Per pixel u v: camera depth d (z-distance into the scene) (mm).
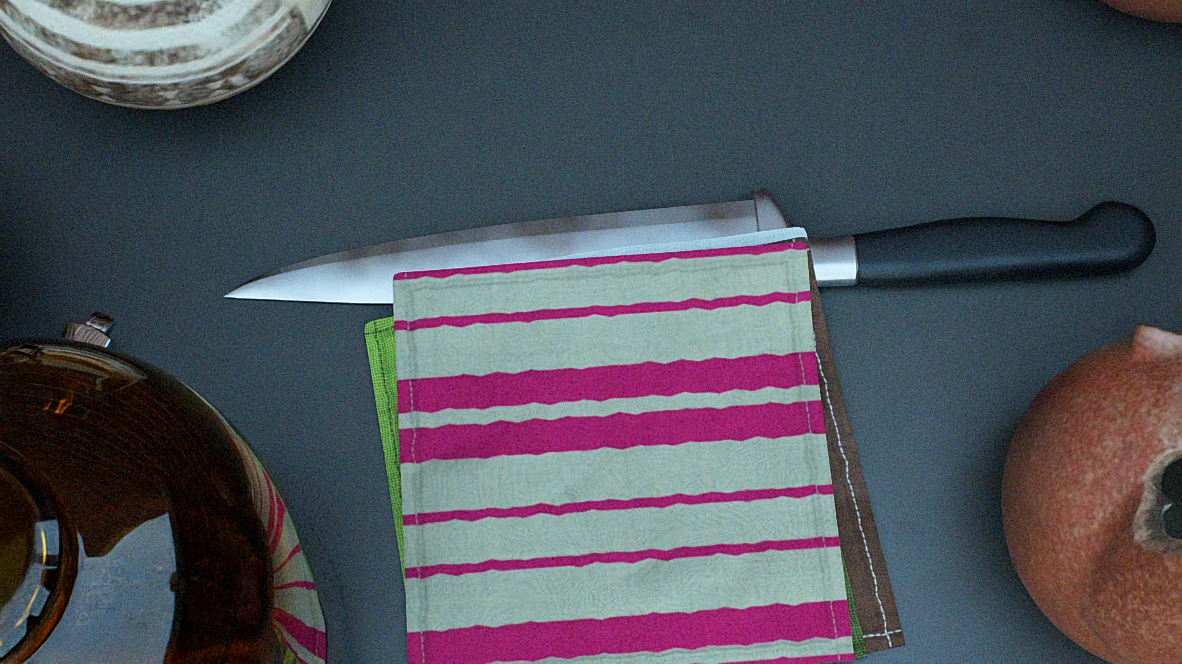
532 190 704
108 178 704
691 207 695
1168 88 724
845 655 634
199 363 676
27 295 685
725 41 729
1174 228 701
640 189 705
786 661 633
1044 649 640
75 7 617
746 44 729
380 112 716
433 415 665
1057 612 601
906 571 650
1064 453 584
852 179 707
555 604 639
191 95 651
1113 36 732
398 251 689
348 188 703
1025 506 599
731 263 676
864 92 721
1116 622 563
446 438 662
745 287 676
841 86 722
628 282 678
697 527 650
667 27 731
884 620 641
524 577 643
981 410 673
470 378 670
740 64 726
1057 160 711
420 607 640
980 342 683
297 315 683
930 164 710
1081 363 609
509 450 660
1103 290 691
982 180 708
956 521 657
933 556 652
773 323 676
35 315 682
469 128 713
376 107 716
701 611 639
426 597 641
